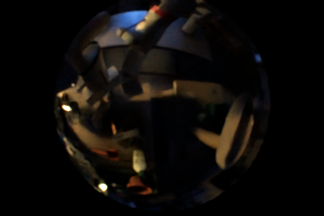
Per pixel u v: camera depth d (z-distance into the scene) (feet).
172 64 4.346
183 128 2.169
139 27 0.468
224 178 2.643
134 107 1.359
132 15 1.245
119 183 1.198
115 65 3.672
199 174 4.877
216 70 5.139
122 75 0.873
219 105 2.475
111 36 1.185
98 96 0.752
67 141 0.808
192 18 1.047
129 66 0.620
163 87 4.243
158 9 0.319
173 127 2.296
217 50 5.321
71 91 0.992
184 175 4.674
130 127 1.111
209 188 2.580
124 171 1.153
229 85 5.540
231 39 3.517
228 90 5.483
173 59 4.360
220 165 0.666
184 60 4.513
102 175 1.044
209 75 4.943
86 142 1.093
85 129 1.110
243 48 4.020
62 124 0.683
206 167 5.191
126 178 1.264
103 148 1.202
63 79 2.369
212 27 3.460
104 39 1.147
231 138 0.608
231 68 5.765
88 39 0.179
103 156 1.187
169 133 2.638
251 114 0.895
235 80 5.884
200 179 4.168
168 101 2.607
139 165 0.923
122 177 1.242
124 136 0.987
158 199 2.075
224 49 5.668
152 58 4.102
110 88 0.847
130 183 0.956
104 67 0.532
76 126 1.033
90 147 1.114
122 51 3.721
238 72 6.201
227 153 0.598
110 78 0.733
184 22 1.584
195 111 2.246
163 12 0.339
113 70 0.762
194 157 3.173
